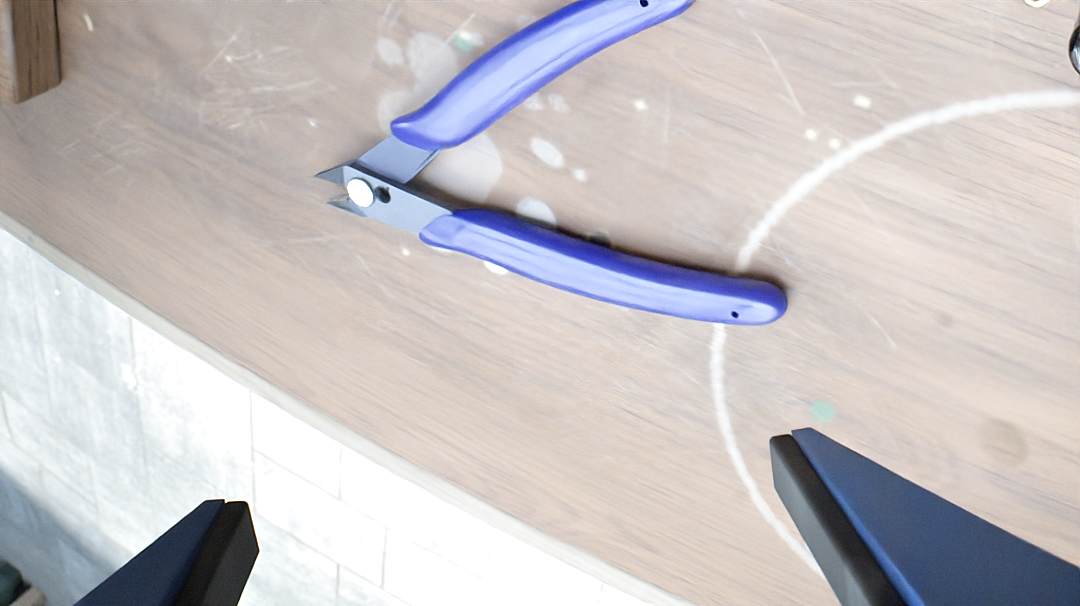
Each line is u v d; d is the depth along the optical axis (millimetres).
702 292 243
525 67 239
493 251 260
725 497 274
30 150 339
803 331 249
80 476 2221
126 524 2213
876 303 240
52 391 2131
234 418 1876
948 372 239
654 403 271
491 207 269
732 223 246
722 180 243
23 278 2018
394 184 269
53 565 2492
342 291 300
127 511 2187
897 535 70
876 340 243
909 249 233
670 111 242
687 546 285
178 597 66
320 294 304
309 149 286
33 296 2025
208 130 299
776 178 238
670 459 276
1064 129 213
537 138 257
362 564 1888
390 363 302
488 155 264
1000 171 220
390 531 1815
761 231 244
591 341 272
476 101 247
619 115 247
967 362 236
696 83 238
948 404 241
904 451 250
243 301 319
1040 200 219
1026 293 226
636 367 269
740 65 233
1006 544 66
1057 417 233
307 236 298
